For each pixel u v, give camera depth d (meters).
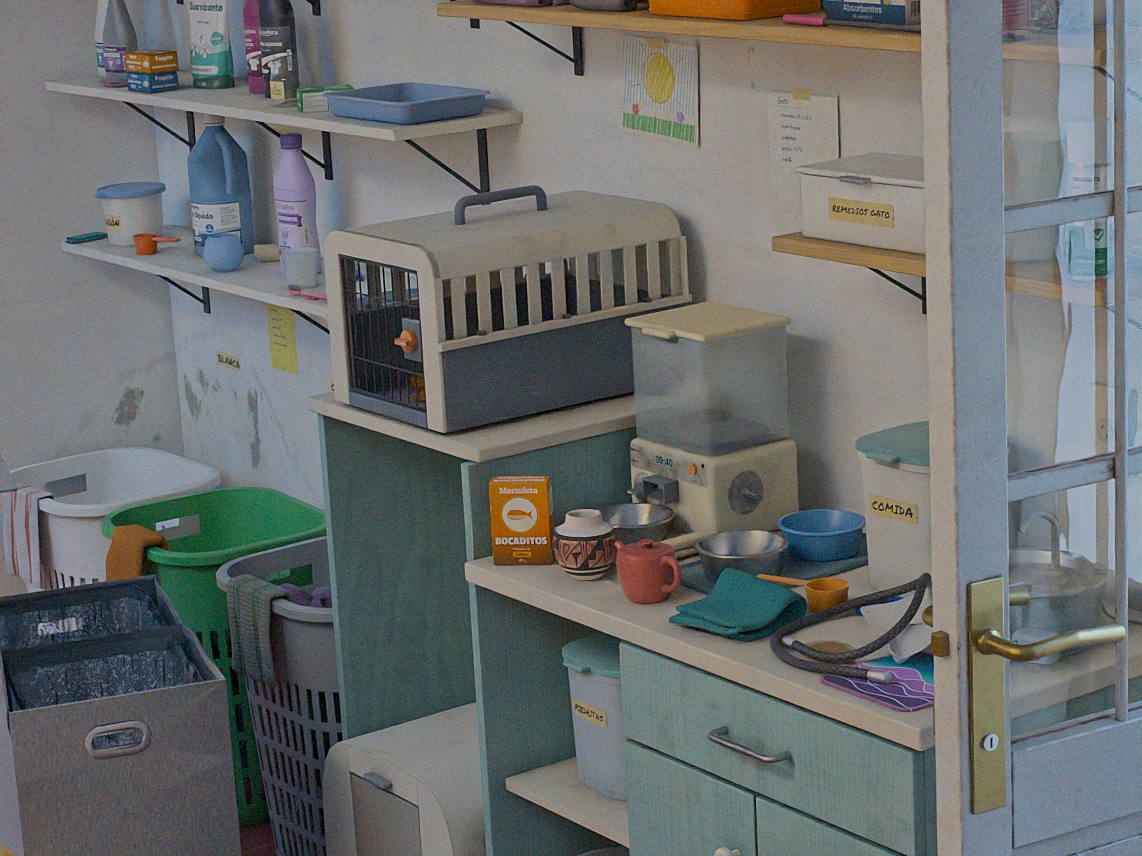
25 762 3.820
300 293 4.566
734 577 3.445
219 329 5.332
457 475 4.266
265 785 4.593
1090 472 2.521
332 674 4.337
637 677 3.452
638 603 3.522
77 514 4.991
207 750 3.905
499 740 3.842
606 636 3.831
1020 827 2.548
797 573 3.603
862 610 3.314
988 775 2.509
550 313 4.233
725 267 3.975
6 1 5.160
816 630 3.374
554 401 3.894
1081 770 2.573
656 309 3.979
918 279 3.637
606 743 3.737
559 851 3.944
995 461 2.445
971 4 2.334
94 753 3.848
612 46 4.100
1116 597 2.561
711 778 3.362
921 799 3.055
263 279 4.752
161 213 5.204
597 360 3.929
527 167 4.347
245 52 5.035
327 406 4.048
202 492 5.044
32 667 4.070
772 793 3.262
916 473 3.412
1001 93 2.369
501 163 4.406
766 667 3.248
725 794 3.342
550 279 4.222
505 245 3.810
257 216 5.117
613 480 3.886
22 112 5.219
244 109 4.568
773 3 3.567
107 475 5.411
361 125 4.269
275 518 5.015
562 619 3.873
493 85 4.382
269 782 4.567
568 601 3.551
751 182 3.889
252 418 5.288
